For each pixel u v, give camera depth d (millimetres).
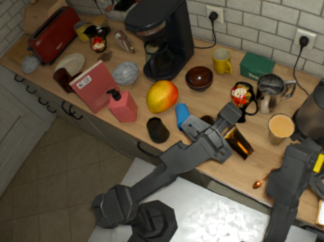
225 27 1028
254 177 812
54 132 2252
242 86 883
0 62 1531
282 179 398
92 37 1196
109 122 1047
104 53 1279
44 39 1221
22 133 2052
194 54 1140
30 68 1344
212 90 1019
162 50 962
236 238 901
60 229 1770
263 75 854
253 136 884
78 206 1838
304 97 915
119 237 993
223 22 998
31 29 1531
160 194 1053
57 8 1427
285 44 915
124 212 583
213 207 981
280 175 402
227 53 1007
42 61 1297
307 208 720
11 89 1789
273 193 420
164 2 857
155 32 846
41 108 2148
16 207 1939
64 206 1860
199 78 1036
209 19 1018
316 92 680
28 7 1509
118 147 1738
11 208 1944
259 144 865
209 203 992
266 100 842
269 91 939
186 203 1012
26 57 1348
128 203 581
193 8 1029
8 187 2060
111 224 587
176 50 1077
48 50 1273
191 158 510
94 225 1739
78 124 1910
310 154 356
